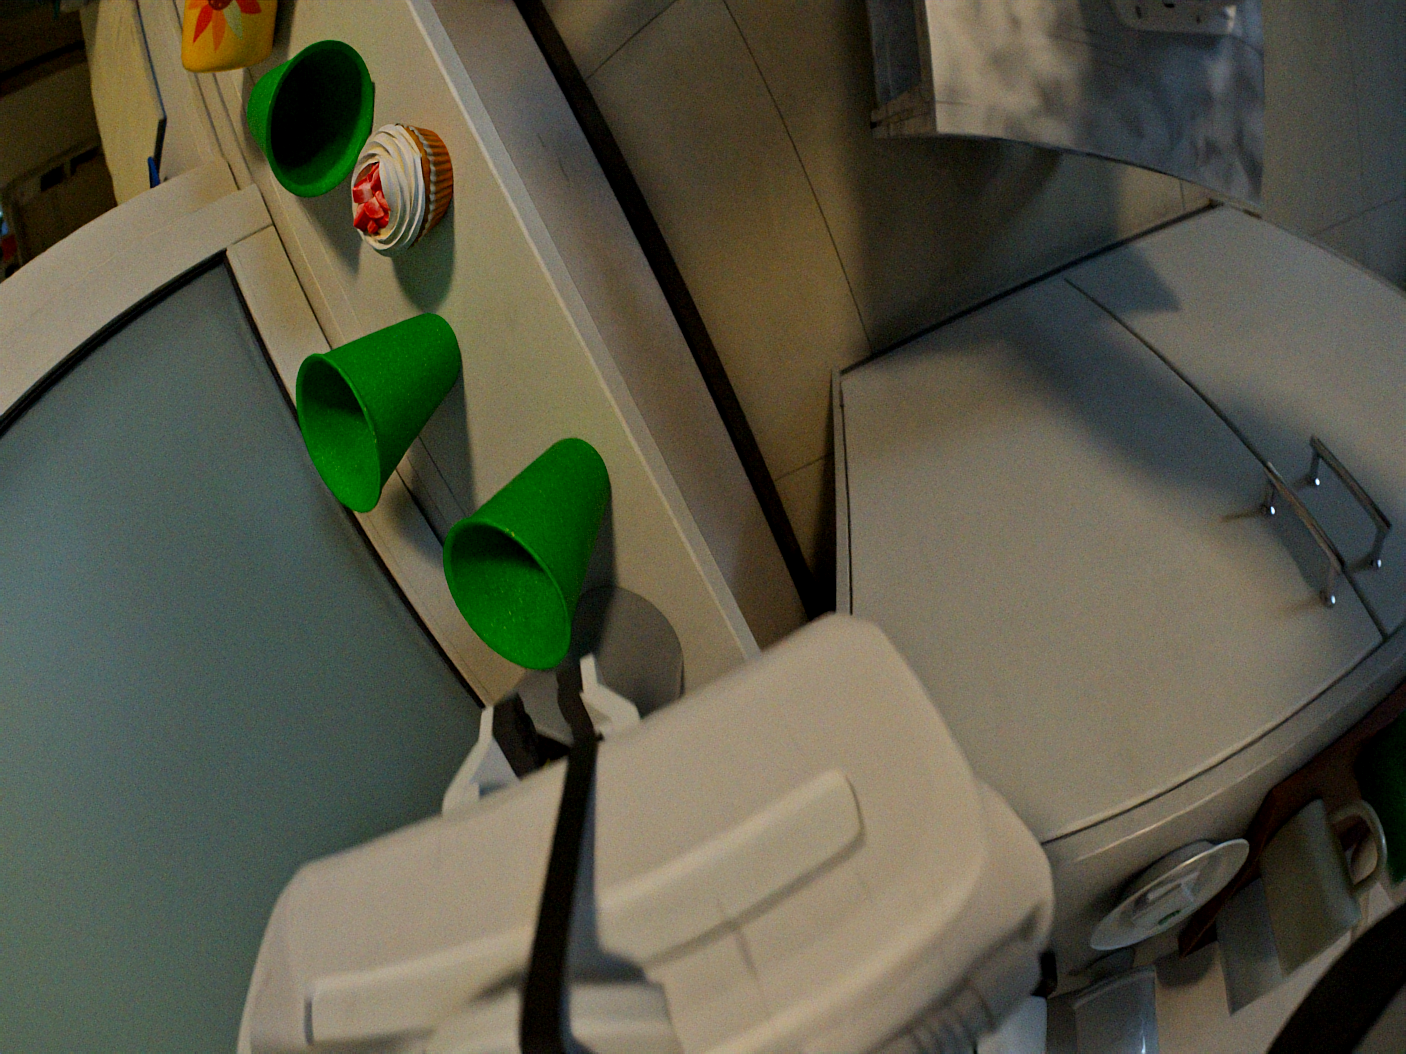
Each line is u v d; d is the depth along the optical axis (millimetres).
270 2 159
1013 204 662
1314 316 199
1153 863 190
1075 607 306
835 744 95
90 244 126
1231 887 165
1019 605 346
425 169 213
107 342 141
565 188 631
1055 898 226
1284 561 167
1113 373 422
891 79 530
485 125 234
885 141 689
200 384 217
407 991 73
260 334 265
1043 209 644
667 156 799
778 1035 57
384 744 312
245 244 248
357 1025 65
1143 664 236
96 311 127
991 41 249
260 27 162
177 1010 104
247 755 211
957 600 395
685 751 106
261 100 163
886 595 456
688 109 747
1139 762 202
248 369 257
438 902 88
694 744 107
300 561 281
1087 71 226
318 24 189
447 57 211
